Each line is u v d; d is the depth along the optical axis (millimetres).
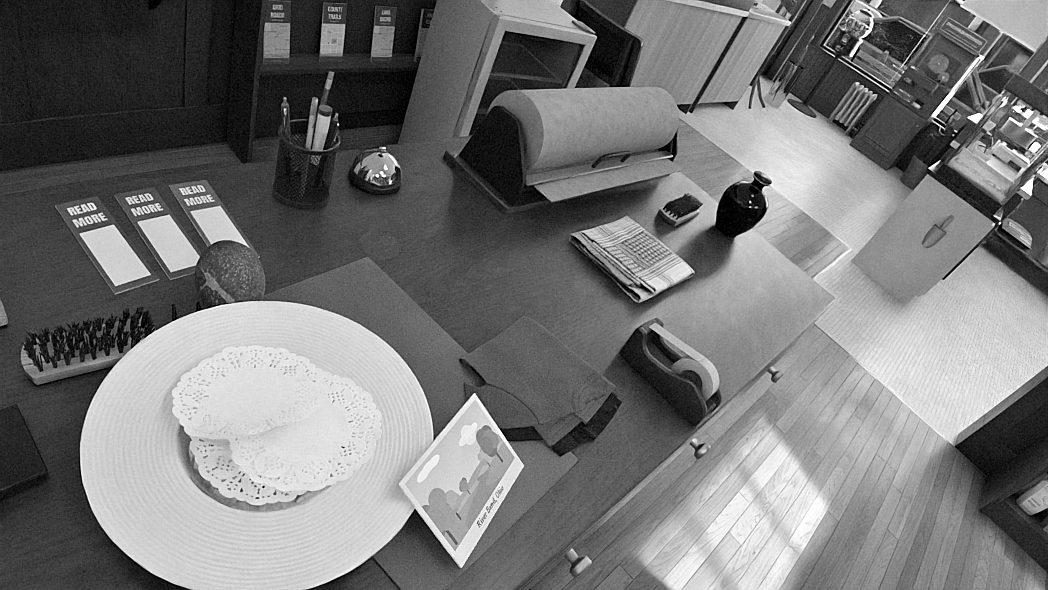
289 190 834
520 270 900
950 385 3154
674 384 791
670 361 837
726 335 978
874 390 2806
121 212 693
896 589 1926
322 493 504
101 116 1937
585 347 827
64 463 471
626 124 1120
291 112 2462
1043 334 4444
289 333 605
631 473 694
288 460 497
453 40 2253
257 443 502
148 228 689
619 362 830
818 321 3092
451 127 2349
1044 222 5626
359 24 2382
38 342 523
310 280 725
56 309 569
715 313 1014
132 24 1814
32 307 560
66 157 1945
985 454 2618
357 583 496
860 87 6354
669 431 767
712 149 4423
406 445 558
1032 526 2280
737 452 2140
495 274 871
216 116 2251
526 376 713
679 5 3607
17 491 436
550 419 683
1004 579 2157
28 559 411
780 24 4826
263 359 569
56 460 470
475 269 863
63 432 489
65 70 1764
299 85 2396
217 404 510
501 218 984
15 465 437
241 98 2152
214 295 596
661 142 1265
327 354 605
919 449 2587
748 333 1007
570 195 1019
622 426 744
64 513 444
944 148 5734
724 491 1979
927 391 3003
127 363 512
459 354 727
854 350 3015
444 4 2270
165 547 425
